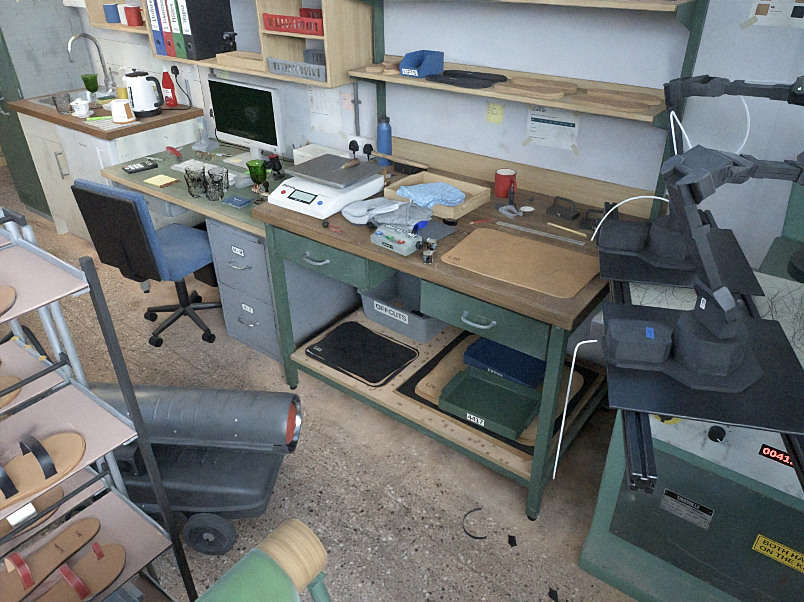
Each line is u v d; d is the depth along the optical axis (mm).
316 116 3016
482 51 2335
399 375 2508
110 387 2008
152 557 1105
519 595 1887
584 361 2580
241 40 3111
